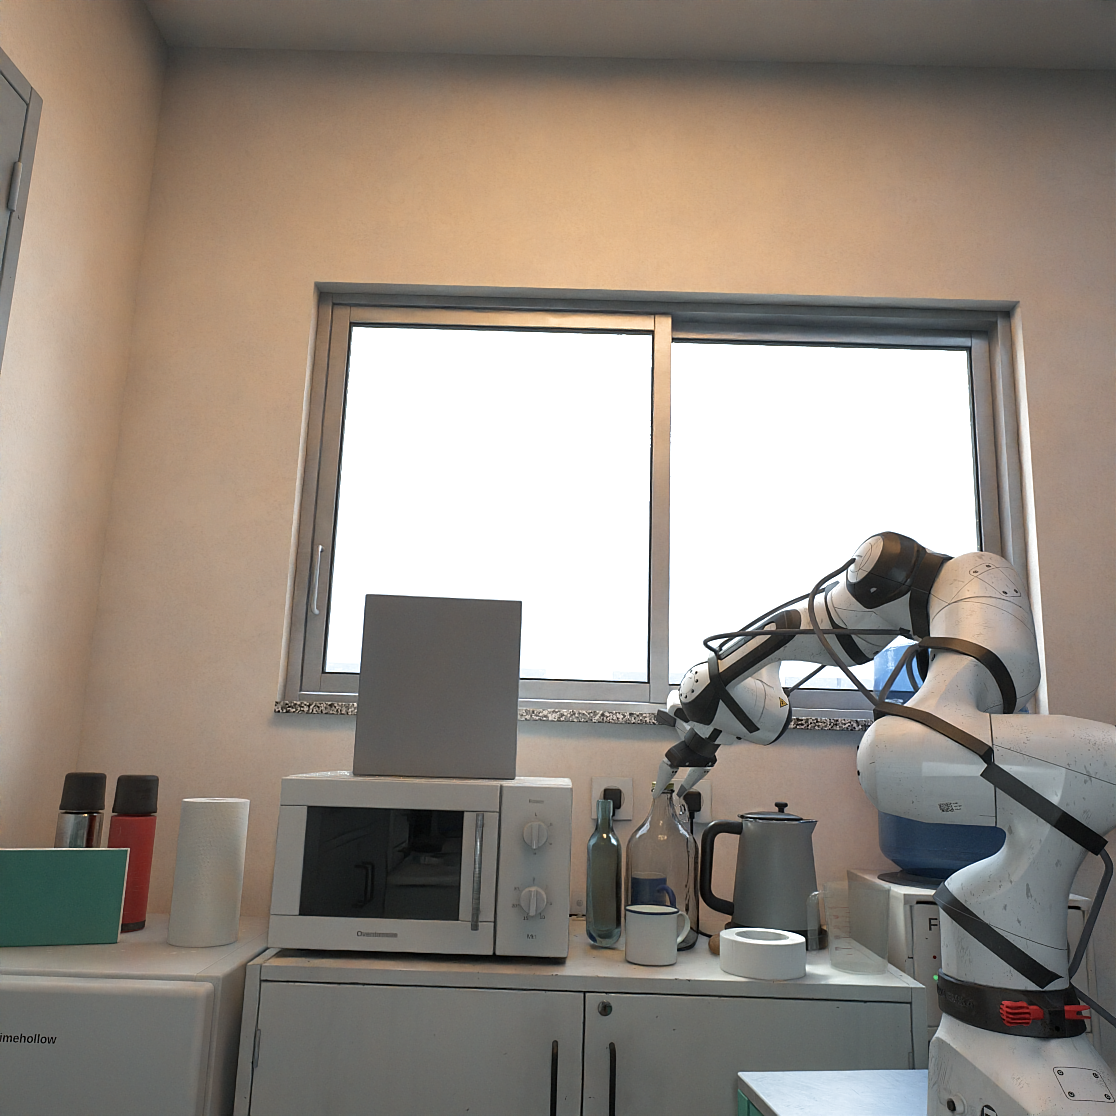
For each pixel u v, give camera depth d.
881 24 2.149
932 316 2.200
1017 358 2.157
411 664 1.673
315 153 2.230
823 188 2.208
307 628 2.068
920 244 2.180
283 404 2.108
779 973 1.411
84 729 1.970
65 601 1.893
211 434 2.095
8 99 0.900
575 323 2.207
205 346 2.136
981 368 2.222
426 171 2.220
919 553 1.160
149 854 1.694
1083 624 2.007
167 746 1.963
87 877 1.562
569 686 2.043
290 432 2.095
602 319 2.209
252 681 1.989
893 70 2.269
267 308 2.153
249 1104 1.369
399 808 1.491
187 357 2.131
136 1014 1.303
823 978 1.428
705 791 1.933
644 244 2.182
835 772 1.949
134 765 1.955
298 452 2.086
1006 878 0.879
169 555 2.042
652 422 2.165
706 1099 1.367
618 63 2.275
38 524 1.789
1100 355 2.126
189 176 2.219
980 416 2.199
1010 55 2.231
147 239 2.188
